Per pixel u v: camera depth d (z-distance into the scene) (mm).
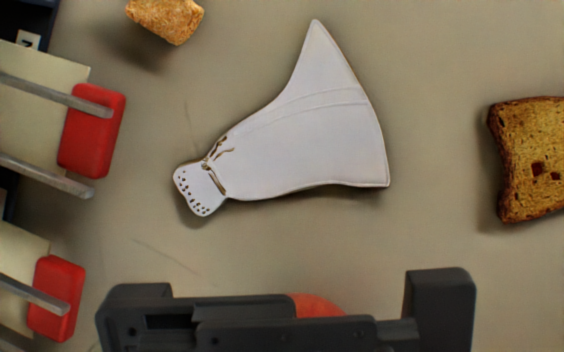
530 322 300
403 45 295
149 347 168
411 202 304
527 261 296
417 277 184
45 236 349
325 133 299
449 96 294
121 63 325
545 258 294
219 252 328
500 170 293
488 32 286
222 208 324
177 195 328
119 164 333
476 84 290
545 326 299
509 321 302
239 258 326
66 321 303
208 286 332
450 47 290
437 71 293
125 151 331
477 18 286
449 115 295
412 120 299
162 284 190
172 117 323
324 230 315
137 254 338
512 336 303
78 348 355
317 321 164
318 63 295
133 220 335
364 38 298
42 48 327
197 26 312
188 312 176
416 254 307
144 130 327
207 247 329
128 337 180
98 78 328
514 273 298
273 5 305
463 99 293
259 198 310
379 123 302
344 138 298
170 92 321
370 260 312
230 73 314
